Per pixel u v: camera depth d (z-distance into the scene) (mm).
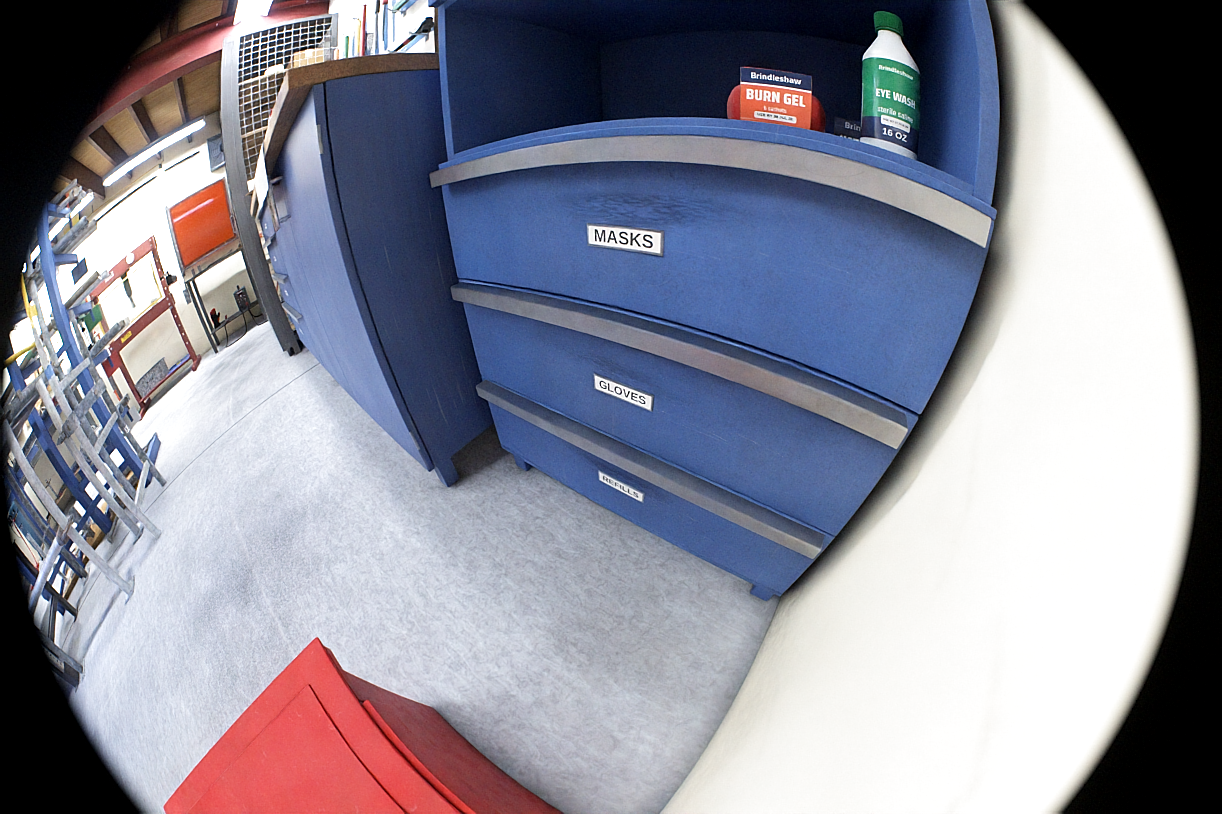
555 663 502
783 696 276
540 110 449
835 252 210
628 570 638
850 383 268
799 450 335
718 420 382
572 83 459
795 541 373
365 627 518
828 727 158
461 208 417
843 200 181
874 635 184
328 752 154
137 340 1174
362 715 196
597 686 471
